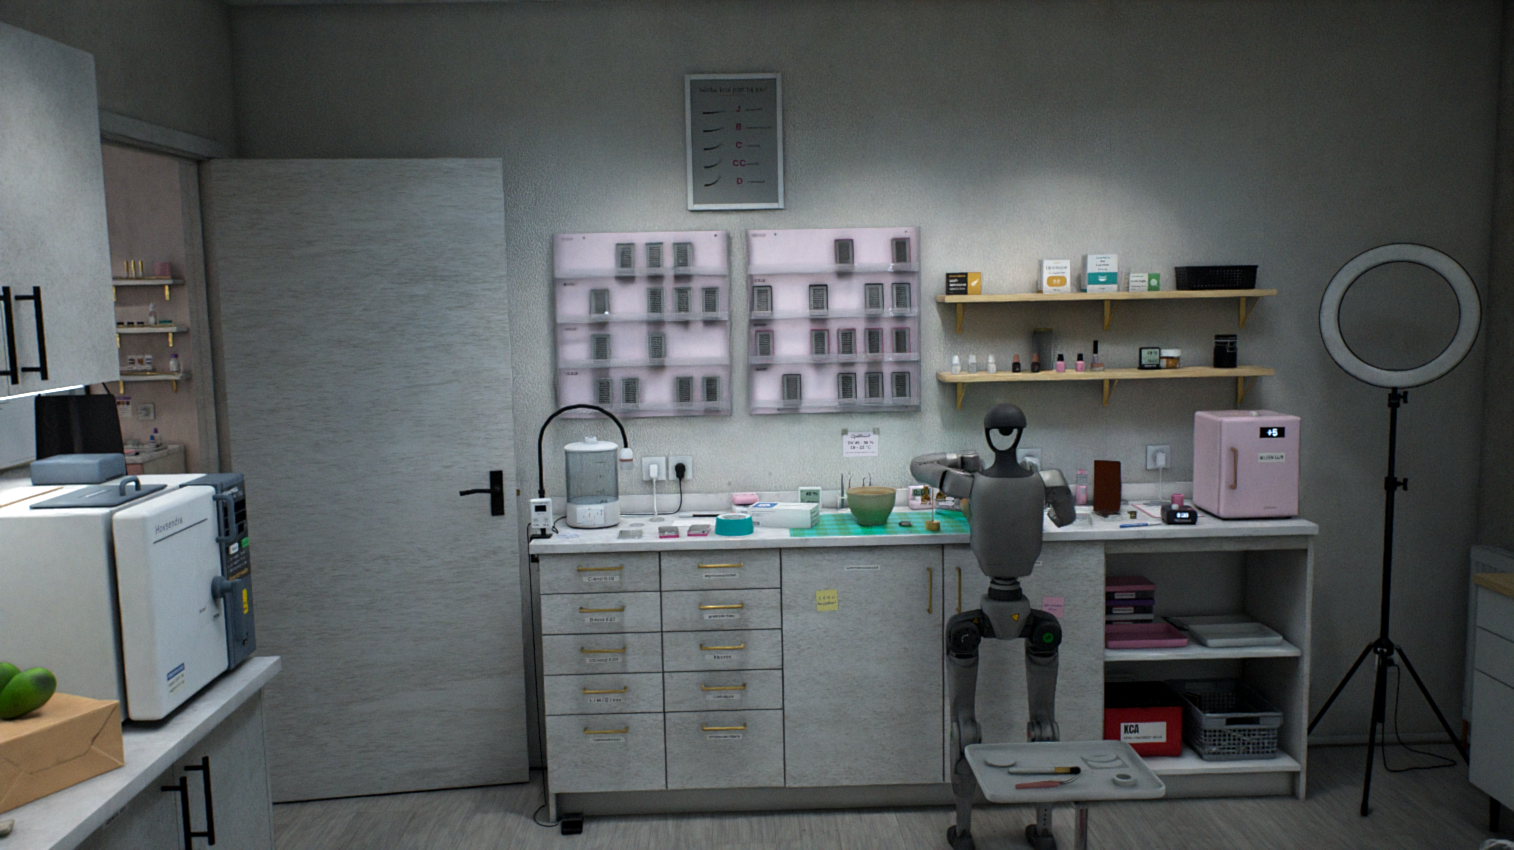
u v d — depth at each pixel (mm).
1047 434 4256
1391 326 4241
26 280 2234
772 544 3768
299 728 4052
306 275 3893
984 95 4113
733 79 4078
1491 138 4172
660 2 4051
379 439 3988
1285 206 4182
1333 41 4120
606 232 4136
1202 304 4215
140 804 2098
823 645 3822
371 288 3930
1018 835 3737
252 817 2578
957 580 3807
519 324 4165
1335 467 4295
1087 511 4098
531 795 4103
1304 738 3917
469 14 4040
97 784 1974
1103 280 4068
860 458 4249
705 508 4240
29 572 2163
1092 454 4268
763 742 3854
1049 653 3589
